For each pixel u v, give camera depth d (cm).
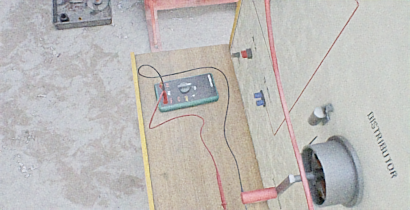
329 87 55.2
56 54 202.2
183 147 108.2
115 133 186.0
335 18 50.8
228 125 111.9
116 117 189.5
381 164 45.0
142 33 211.2
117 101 193.2
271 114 83.5
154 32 199.1
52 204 170.3
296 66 66.1
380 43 42.0
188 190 103.2
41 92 192.6
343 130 52.9
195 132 110.3
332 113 55.4
